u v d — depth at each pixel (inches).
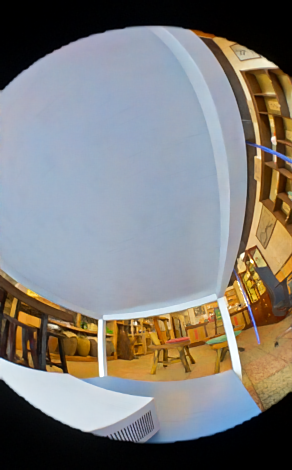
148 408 3.50
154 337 59.02
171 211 10.37
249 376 12.92
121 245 12.60
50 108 3.45
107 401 3.62
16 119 2.52
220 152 6.19
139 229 11.39
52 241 11.26
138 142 6.51
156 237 12.28
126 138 6.24
